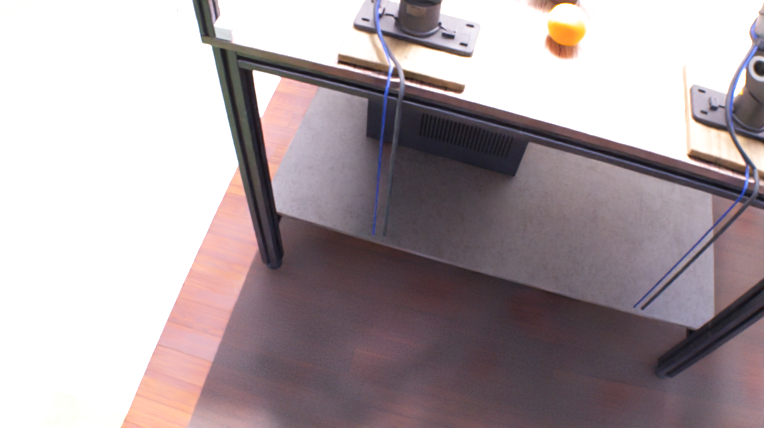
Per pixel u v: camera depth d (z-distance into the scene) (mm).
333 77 907
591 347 1493
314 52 886
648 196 1489
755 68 750
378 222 1407
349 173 1483
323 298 1541
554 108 847
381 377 1429
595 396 1417
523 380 1438
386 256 1621
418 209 1433
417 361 1457
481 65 889
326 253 1617
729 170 801
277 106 1907
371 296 1552
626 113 851
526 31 941
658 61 924
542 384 1433
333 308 1527
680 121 849
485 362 1462
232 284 1549
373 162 1506
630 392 1424
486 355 1472
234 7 940
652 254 1390
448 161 1519
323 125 1566
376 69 872
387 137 1526
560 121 833
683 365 1352
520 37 932
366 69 871
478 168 1512
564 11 879
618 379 1444
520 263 1362
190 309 1501
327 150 1520
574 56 914
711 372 1456
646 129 835
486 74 878
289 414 1365
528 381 1436
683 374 1453
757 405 1402
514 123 870
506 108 841
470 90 857
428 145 1503
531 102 851
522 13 967
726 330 1161
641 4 1010
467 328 1512
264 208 1315
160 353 1428
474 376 1440
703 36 973
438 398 1405
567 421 1380
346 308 1529
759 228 1730
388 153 1524
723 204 1776
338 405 1384
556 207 1456
